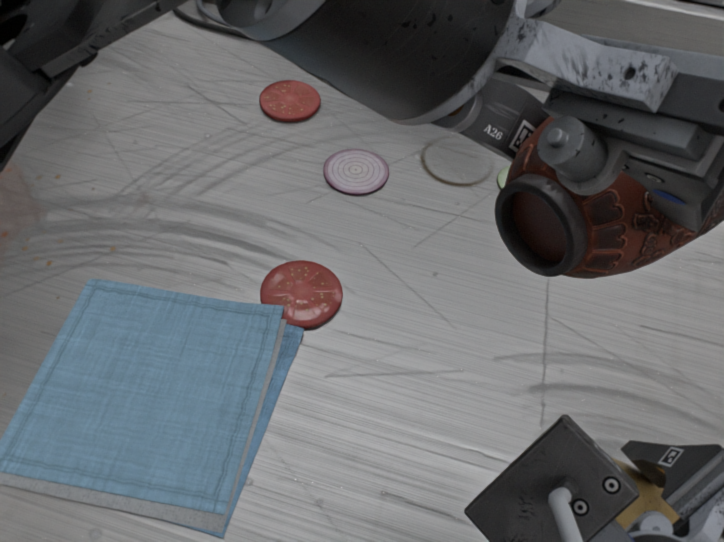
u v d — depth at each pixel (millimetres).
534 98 264
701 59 139
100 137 671
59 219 602
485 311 562
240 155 664
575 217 223
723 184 215
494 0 153
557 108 162
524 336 549
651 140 144
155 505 448
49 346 522
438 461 479
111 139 670
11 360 513
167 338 527
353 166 656
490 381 521
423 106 169
